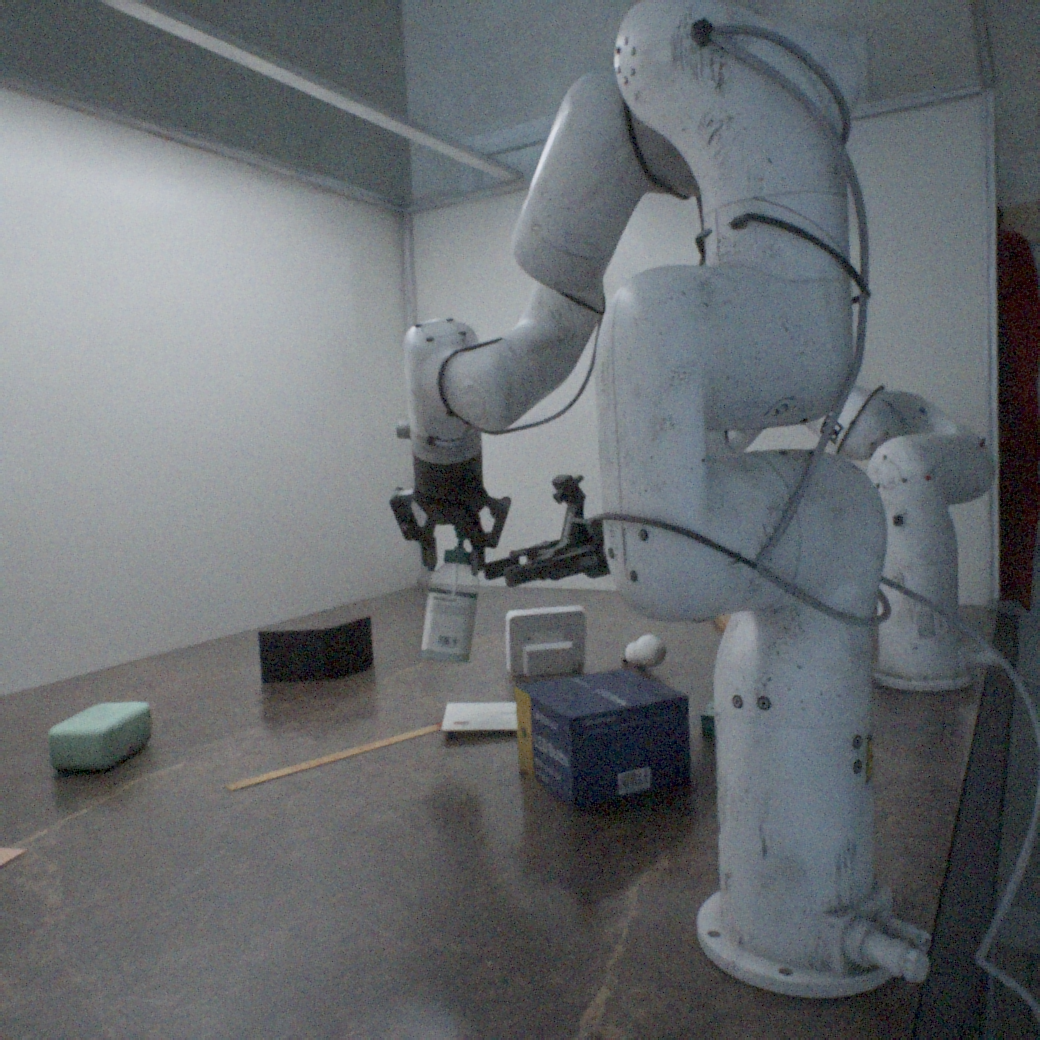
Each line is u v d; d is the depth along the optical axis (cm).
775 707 52.8
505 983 55.1
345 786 89.2
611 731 81.5
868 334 166.7
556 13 245.9
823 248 51.2
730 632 57.7
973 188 156.1
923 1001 51.8
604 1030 50.3
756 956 54.9
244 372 171.7
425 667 136.4
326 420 191.4
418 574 219.5
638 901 64.2
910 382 163.9
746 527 48.9
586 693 87.1
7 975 58.6
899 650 113.8
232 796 88.0
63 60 178.5
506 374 82.3
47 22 175.6
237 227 170.3
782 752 52.9
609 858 71.0
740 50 49.4
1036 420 188.2
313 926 62.9
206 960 59.3
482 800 84.0
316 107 239.7
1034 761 203.2
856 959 52.0
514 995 53.9
